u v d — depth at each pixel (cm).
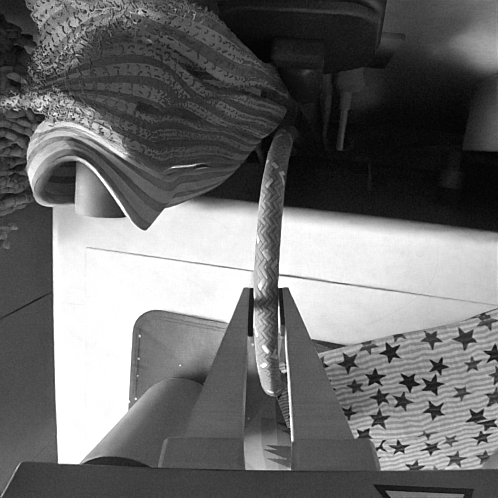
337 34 23.6
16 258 88.4
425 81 48.2
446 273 30.7
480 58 35.0
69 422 39.9
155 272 34.8
